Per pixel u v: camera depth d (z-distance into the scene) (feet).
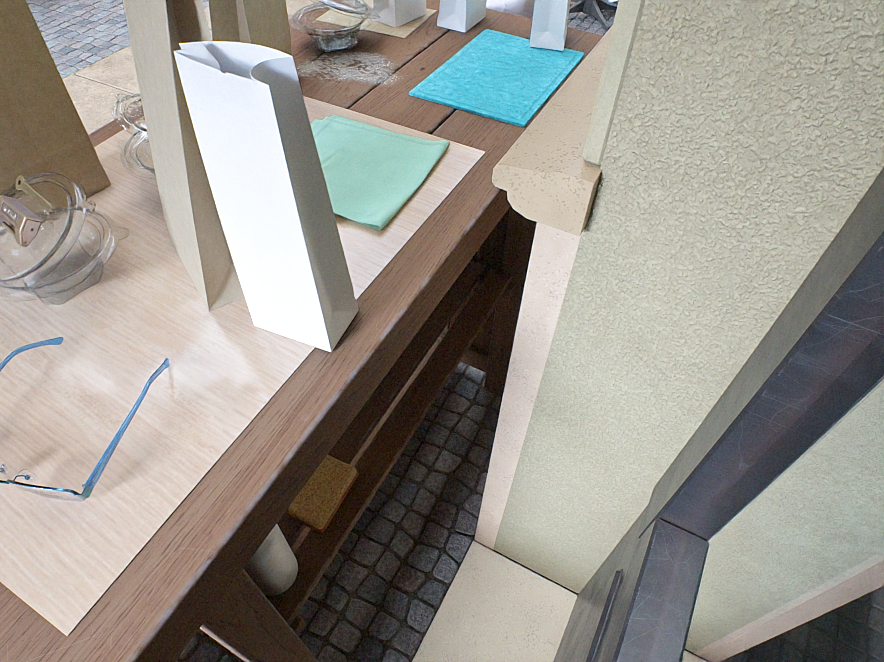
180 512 1.323
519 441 3.000
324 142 2.308
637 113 1.520
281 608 2.606
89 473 1.375
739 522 2.552
